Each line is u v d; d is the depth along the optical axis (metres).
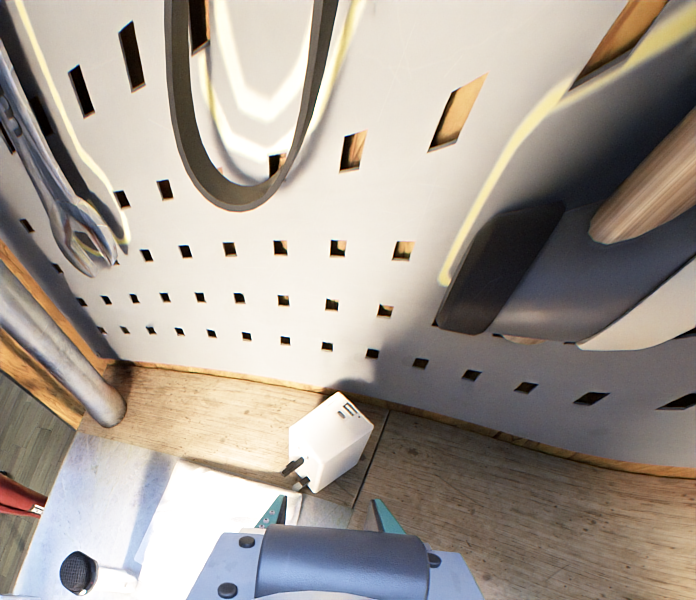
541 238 0.090
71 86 0.121
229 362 0.280
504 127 0.092
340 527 0.269
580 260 0.089
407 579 0.062
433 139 0.105
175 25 0.084
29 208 0.181
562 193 0.098
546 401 0.162
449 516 0.237
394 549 0.065
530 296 0.098
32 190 0.168
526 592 0.210
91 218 0.157
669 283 0.086
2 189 0.174
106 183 0.150
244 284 0.189
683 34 0.081
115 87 0.115
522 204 0.102
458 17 0.084
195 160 0.108
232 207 0.116
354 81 0.094
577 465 0.202
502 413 0.188
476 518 0.229
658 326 0.092
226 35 0.096
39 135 0.129
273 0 0.090
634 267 0.087
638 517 0.186
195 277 0.198
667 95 0.086
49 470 1.656
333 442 0.217
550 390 0.155
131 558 0.346
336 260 0.148
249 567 0.090
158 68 0.107
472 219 0.108
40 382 0.552
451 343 0.162
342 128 0.101
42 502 0.517
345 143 0.113
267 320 0.213
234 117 0.109
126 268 0.210
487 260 0.097
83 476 0.386
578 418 0.162
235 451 0.314
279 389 0.303
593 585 0.192
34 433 1.744
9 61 0.115
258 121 0.108
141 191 0.149
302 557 0.071
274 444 0.300
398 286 0.146
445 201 0.107
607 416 0.153
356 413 0.213
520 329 0.108
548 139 0.092
